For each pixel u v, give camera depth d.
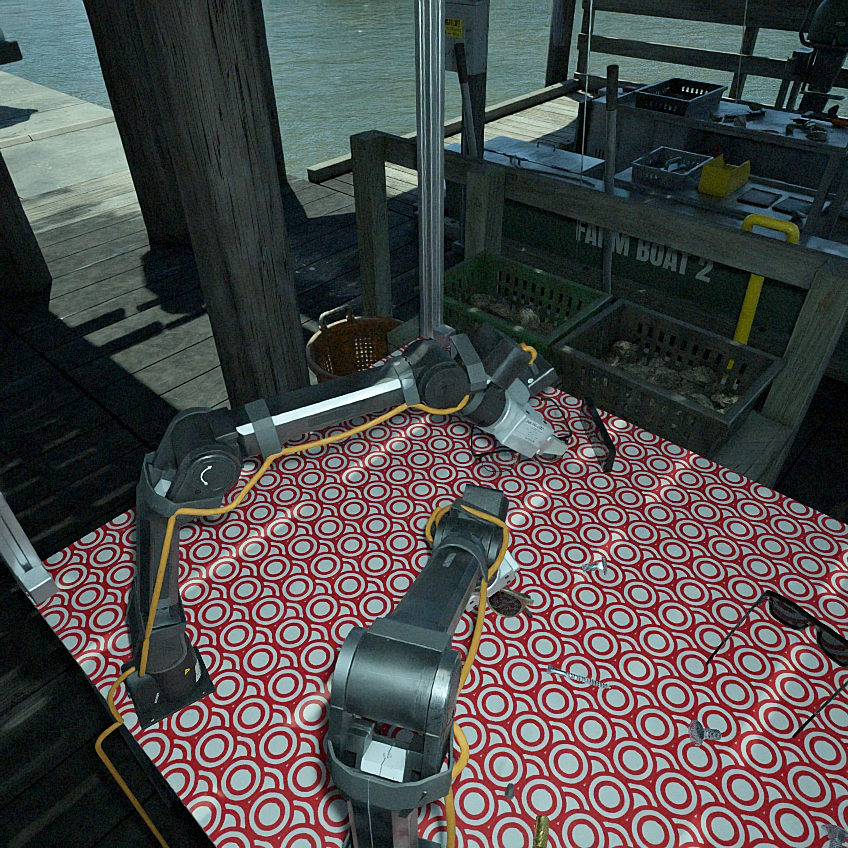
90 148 5.577
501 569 0.868
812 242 2.936
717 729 0.862
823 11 4.955
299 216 4.392
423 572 0.621
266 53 4.327
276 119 4.583
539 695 0.902
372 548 1.103
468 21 3.070
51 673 1.885
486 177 2.003
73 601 1.031
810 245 2.913
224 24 1.456
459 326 2.012
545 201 2.007
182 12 1.413
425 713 0.456
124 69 3.507
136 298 3.566
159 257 3.948
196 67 1.484
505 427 0.866
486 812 0.790
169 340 3.236
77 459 2.581
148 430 2.710
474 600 0.875
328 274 3.746
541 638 0.969
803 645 0.953
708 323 3.179
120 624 0.998
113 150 5.526
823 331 1.549
